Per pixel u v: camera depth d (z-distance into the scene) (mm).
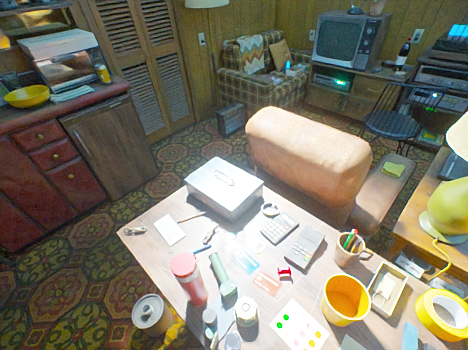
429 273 1203
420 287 727
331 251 830
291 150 912
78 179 1721
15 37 1517
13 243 1608
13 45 1526
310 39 2944
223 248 863
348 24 2176
